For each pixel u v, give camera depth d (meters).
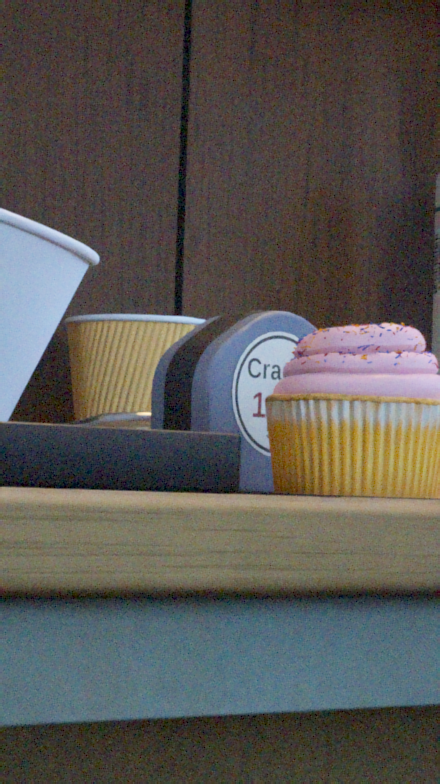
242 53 1.127
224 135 1.117
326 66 1.163
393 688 0.479
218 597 0.449
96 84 1.067
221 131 1.116
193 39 1.107
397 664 0.480
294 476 0.552
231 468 0.518
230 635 0.451
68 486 0.488
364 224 1.177
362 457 0.541
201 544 0.424
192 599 0.445
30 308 0.610
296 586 0.442
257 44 1.134
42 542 0.401
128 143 1.078
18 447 0.480
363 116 1.179
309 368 0.551
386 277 1.186
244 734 1.092
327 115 1.163
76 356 0.971
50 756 1.018
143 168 1.084
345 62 1.172
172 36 1.098
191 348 0.656
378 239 1.183
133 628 0.435
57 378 1.047
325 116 1.162
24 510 0.399
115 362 0.951
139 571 0.415
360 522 0.451
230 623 0.451
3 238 0.596
